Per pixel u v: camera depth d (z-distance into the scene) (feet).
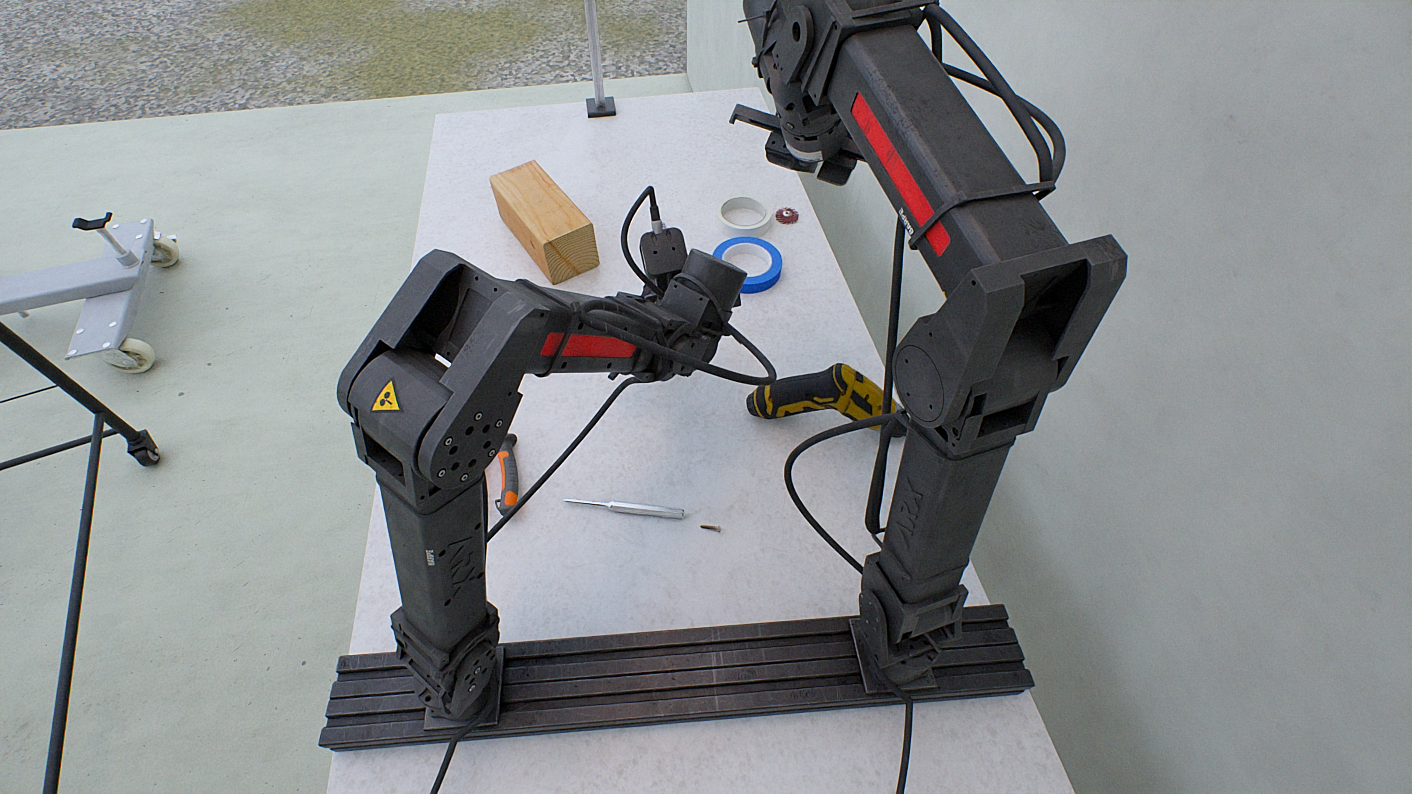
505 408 1.230
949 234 1.142
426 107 9.317
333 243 7.463
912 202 1.228
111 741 4.311
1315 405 1.477
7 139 8.892
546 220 3.228
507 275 3.405
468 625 1.657
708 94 4.542
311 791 4.125
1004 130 2.466
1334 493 1.460
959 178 1.138
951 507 1.437
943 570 1.618
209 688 4.510
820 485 2.616
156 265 7.172
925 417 1.270
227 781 4.163
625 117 4.364
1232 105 1.582
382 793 1.973
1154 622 2.028
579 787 1.978
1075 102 2.090
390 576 2.397
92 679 4.553
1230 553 1.737
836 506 2.557
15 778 4.184
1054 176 1.167
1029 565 2.649
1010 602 2.822
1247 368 1.626
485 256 3.500
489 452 1.256
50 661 4.631
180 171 8.383
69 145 8.786
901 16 1.312
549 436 2.775
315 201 7.961
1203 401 1.761
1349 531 1.439
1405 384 1.303
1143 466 1.995
